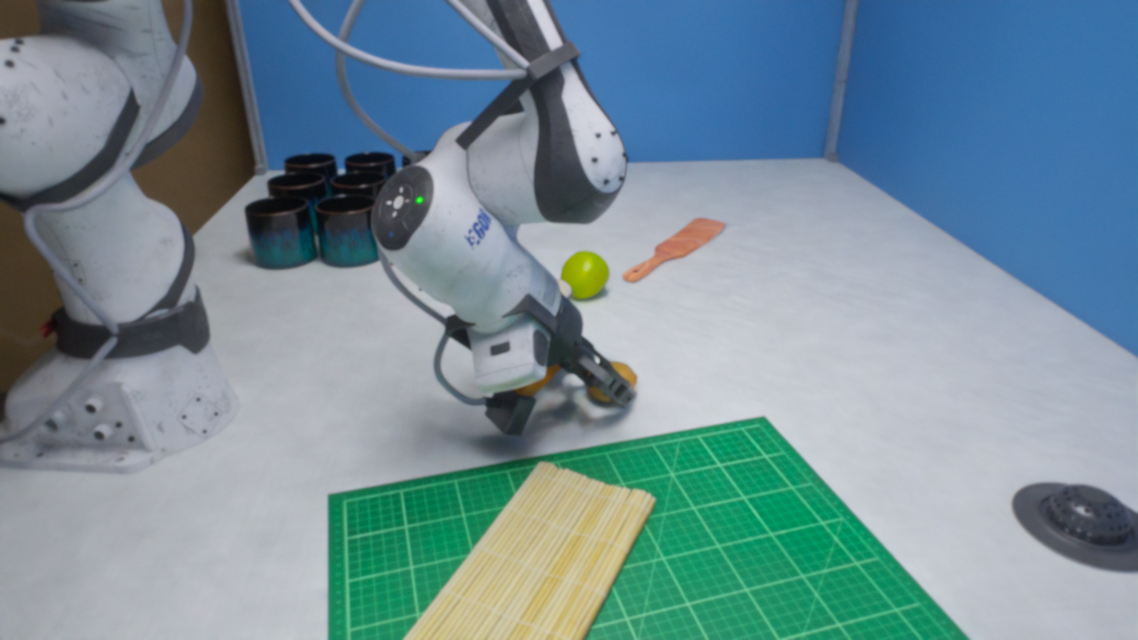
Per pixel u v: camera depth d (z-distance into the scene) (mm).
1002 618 590
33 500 708
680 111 1730
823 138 1791
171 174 2018
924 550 654
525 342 673
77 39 655
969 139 1276
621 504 685
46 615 590
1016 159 1162
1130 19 947
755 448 776
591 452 769
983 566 638
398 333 1004
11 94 571
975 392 881
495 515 685
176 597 605
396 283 700
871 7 1594
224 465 754
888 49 1530
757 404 855
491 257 636
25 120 577
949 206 1340
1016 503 705
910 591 609
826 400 863
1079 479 741
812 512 691
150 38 674
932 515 693
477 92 1667
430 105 1669
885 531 674
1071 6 1042
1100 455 776
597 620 581
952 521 686
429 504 698
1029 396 874
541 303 688
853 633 572
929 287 1144
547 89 592
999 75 1194
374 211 626
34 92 585
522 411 763
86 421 749
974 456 772
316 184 1302
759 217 1427
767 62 1703
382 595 602
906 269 1205
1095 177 1010
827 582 616
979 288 1141
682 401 860
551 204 622
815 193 1562
